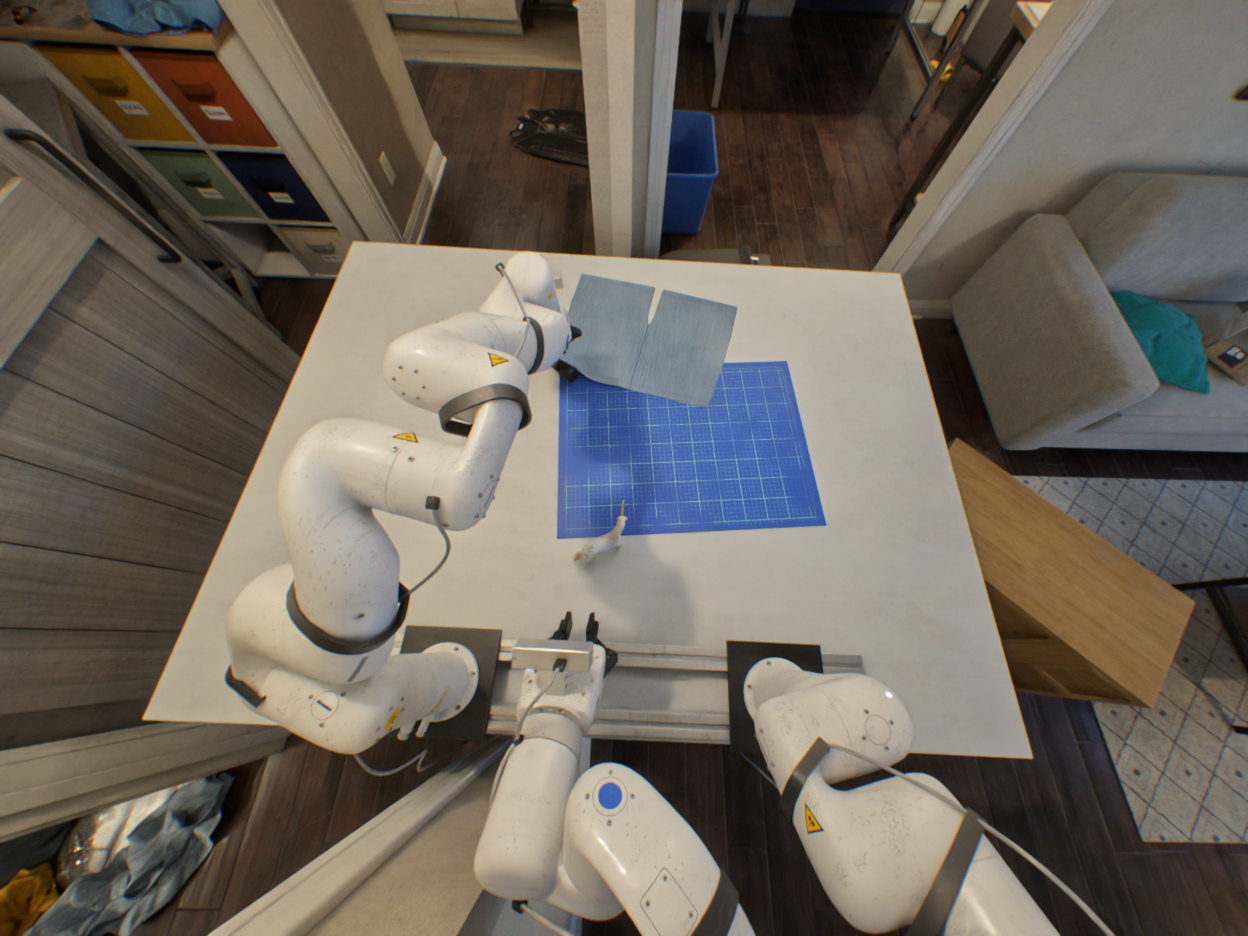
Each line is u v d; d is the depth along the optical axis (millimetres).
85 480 886
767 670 737
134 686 964
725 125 2799
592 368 1051
